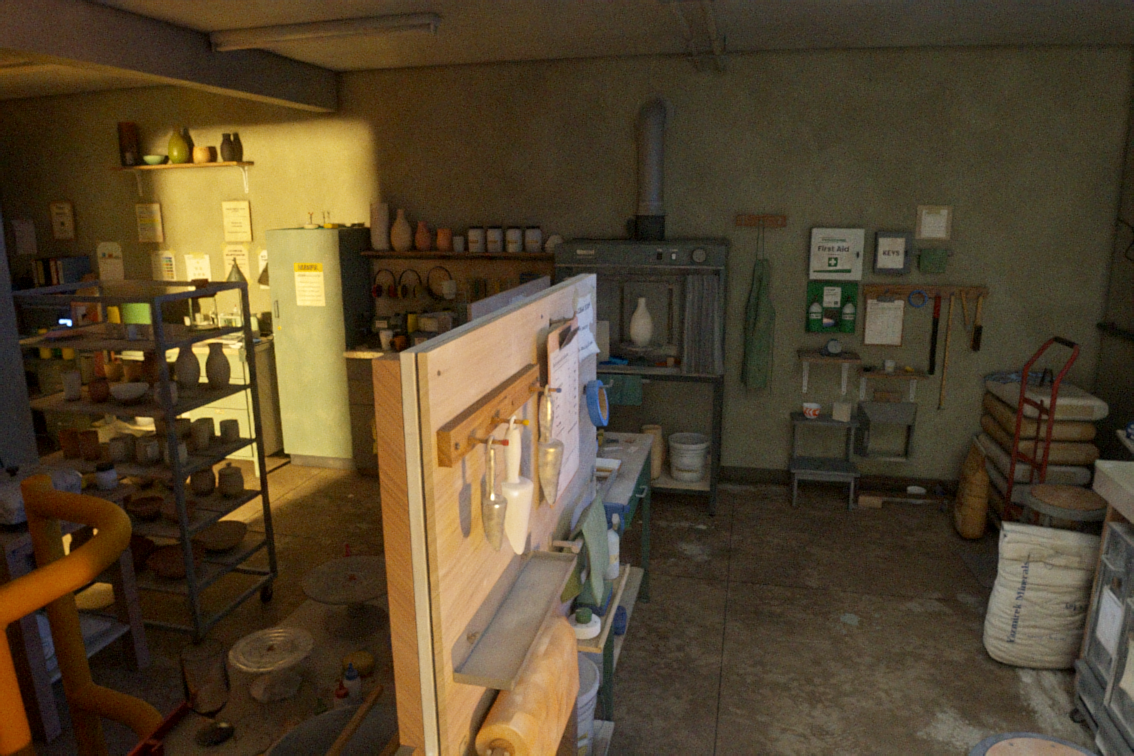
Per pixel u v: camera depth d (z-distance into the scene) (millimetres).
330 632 1891
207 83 3891
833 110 4479
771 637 3262
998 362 4576
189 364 3281
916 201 4485
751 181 4675
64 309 6080
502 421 1060
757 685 2934
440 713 993
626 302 4735
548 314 1411
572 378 1501
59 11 2989
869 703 2808
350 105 5147
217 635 3285
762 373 4805
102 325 3403
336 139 5223
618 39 4203
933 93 4334
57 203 5844
